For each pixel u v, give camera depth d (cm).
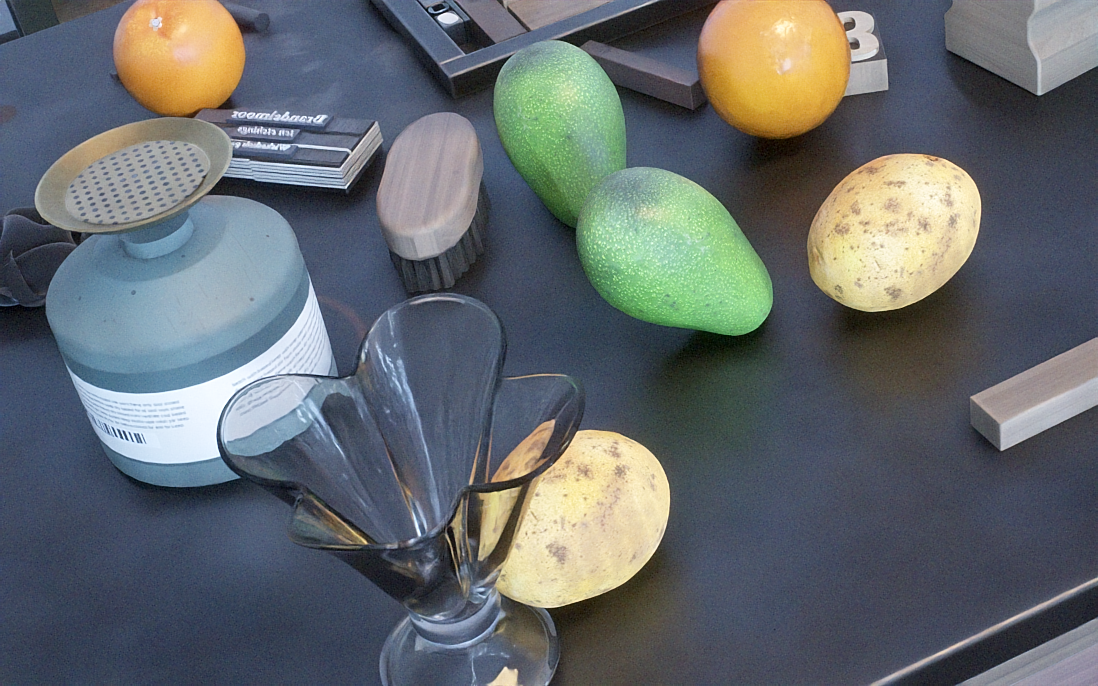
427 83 104.5
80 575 76.5
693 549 71.4
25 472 82.6
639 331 82.9
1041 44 91.2
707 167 92.6
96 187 76.3
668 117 97.0
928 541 69.6
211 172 75.5
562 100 87.4
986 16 93.0
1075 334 77.5
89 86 111.6
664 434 77.1
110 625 73.8
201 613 73.4
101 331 75.4
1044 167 87.5
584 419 78.7
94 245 78.6
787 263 85.0
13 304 92.9
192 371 75.4
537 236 90.4
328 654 70.4
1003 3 91.3
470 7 107.6
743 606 68.6
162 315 75.0
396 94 104.1
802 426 75.9
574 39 103.5
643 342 82.2
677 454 75.9
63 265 80.0
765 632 67.4
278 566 74.8
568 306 85.3
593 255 77.8
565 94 87.5
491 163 96.5
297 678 69.7
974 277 81.8
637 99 99.0
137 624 73.5
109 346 75.0
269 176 97.8
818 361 79.1
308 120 98.9
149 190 75.4
